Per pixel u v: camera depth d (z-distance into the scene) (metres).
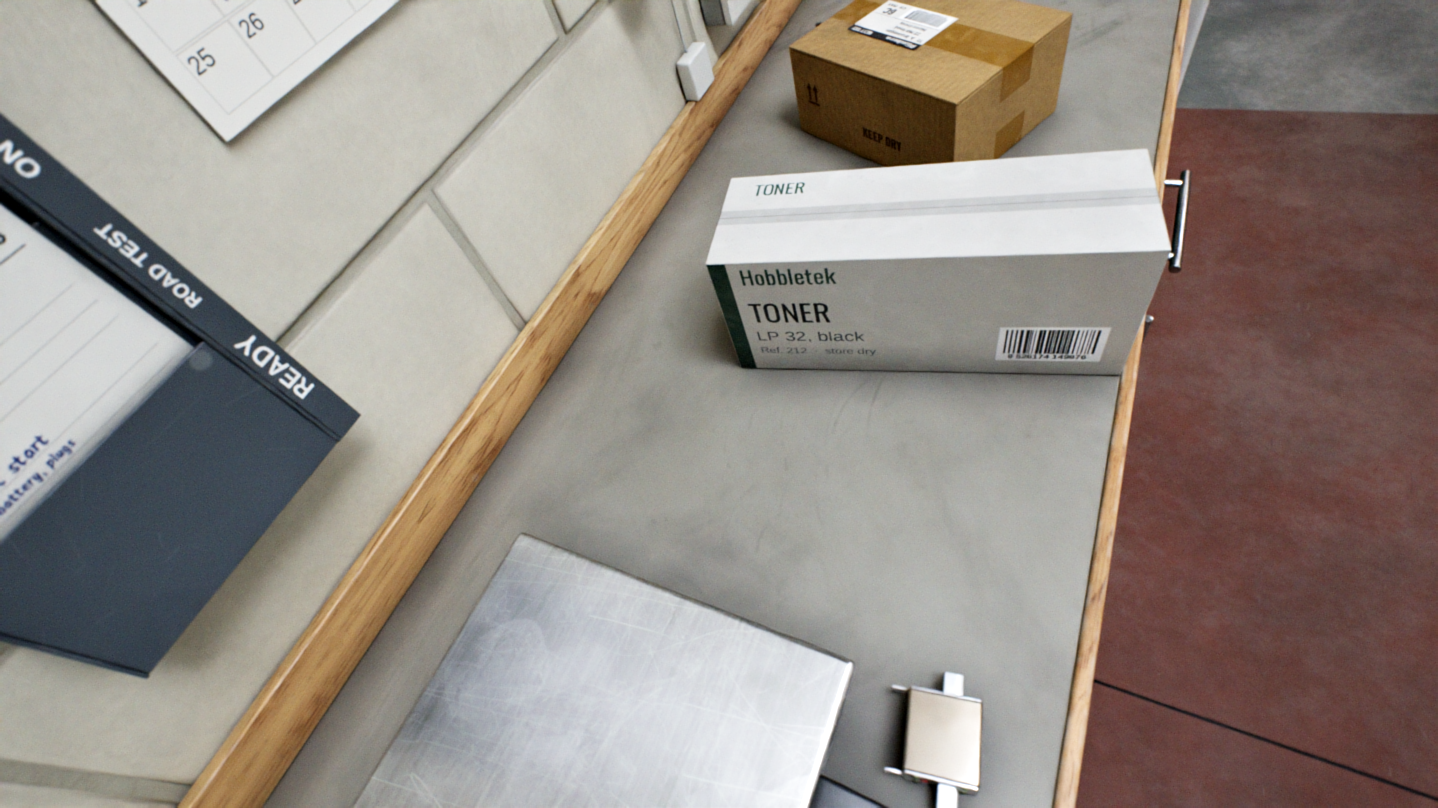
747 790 0.399
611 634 0.476
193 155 0.394
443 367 0.595
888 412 0.580
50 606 0.336
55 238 0.316
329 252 0.479
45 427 0.325
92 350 0.335
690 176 0.853
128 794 0.439
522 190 0.634
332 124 0.462
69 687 0.396
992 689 0.438
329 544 0.530
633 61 0.742
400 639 0.563
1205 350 1.529
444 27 0.524
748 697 0.429
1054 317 0.509
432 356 0.582
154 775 0.449
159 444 0.364
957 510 0.514
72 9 0.336
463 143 0.567
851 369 0.613
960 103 0.636
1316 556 1.235
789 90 0.916
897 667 0.459
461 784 0.440
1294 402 1.411
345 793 0.498
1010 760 0.413
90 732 0.410
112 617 0.361
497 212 0.612
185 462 0.377
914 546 0.506
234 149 0.412
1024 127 0.735
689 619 0.468
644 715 0.438
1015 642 0.451
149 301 0.350
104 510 0.348
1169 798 1.083
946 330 0.545
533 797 0.425
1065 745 0.412
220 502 0.398
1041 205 0.488
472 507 0.626
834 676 0.424
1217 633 1.200
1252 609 1.209
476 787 0.436
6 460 0.315
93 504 0.343
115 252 0.328
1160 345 1.563
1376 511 1.255
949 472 0.534
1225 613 1.216
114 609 0.361
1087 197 0.482
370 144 0.490
